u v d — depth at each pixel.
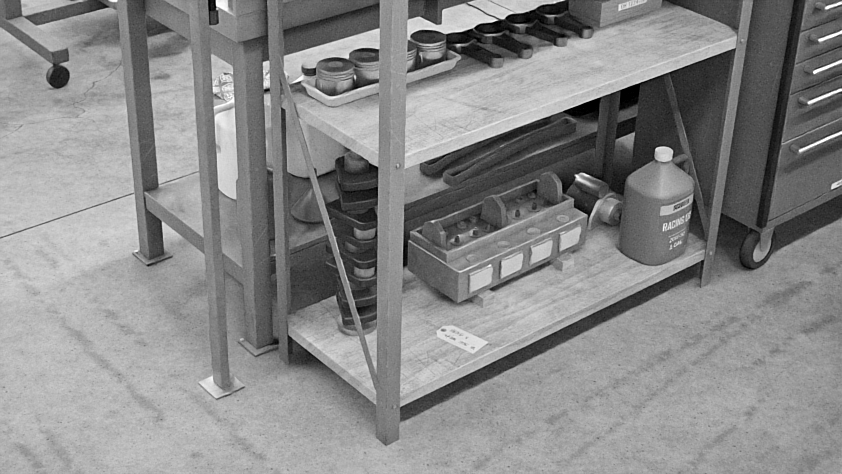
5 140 4.365
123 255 3.803
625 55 3.242
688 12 3.479
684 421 3.239
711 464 3.110
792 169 3.626
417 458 3.107
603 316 3.602
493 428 3.203
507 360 3.429
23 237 3.872
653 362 3.435
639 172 3.538
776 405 3.298
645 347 3.489
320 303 3.410
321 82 2.972
